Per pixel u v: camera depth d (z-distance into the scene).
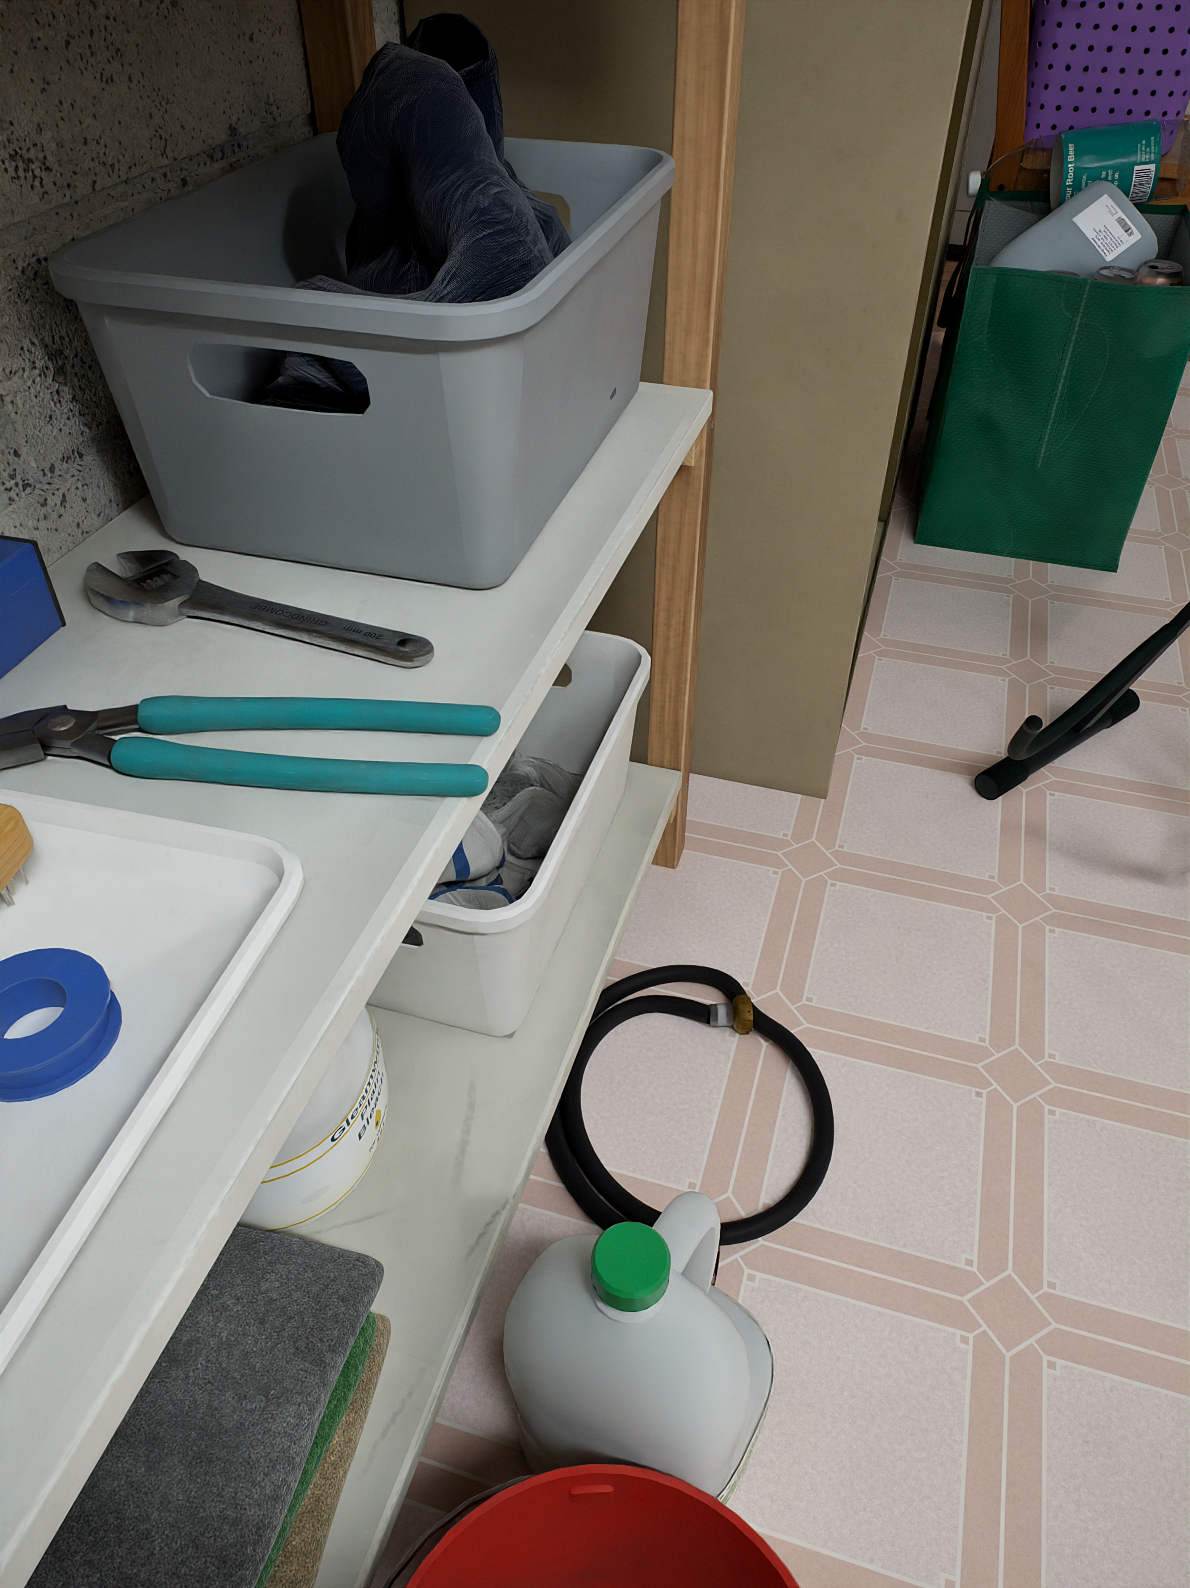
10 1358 0.300
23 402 0.614
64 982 0.390
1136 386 1.511
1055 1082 0.999
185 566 0.619
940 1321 0.839
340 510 0.609
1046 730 1.234
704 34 0.714
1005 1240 0.887
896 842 1.234
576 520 0.693
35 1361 0.313
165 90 0.671
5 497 0.621
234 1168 0.358
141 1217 0.346
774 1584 0.564
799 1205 0.894
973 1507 0.746
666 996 1.048
